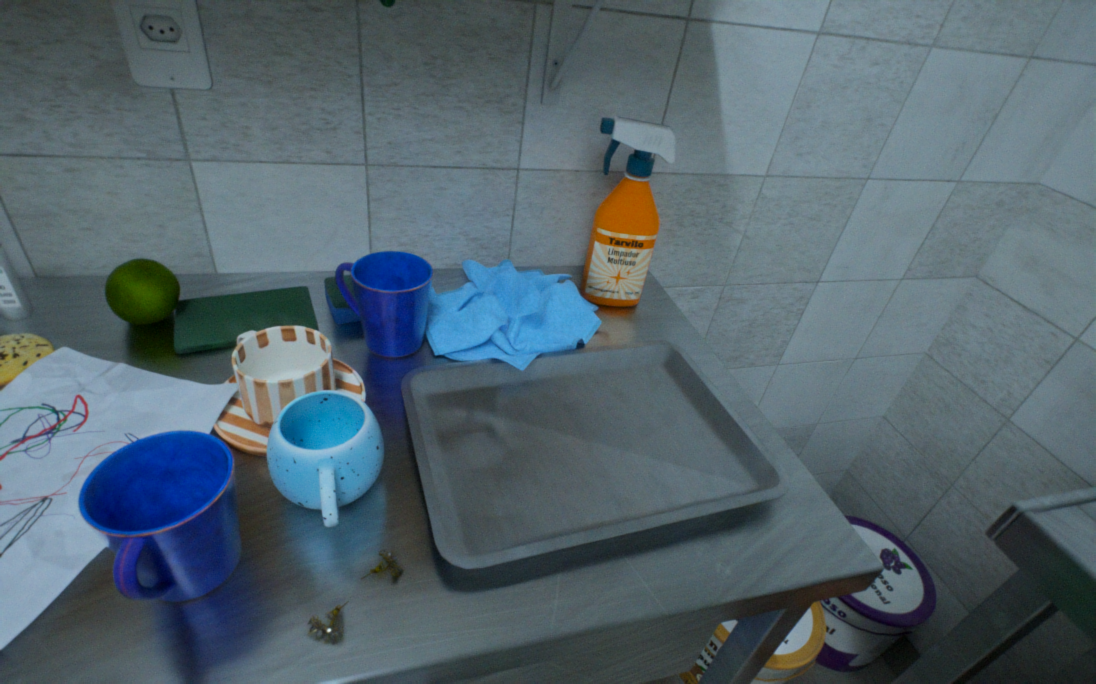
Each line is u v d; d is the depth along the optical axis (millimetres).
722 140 844
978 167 1006
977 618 641
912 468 1356
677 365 705
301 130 690
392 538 480
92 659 381
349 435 538
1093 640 508
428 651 412
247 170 701
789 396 1276
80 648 385
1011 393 1135
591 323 760
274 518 481
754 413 669
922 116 909
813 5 757
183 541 372
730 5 730
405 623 425
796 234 992
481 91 716
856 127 890
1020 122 968
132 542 349
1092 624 508
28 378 565
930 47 840
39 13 564
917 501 1348
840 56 811
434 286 803
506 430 594
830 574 505
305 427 521
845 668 1280
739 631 654
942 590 1301
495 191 801
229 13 603
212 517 382
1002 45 868
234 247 755
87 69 601
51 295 681
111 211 690
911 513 1365
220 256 757
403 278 685
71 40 583
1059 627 1078
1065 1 850
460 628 427
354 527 484
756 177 899
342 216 767
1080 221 1010
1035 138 999
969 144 969
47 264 708
